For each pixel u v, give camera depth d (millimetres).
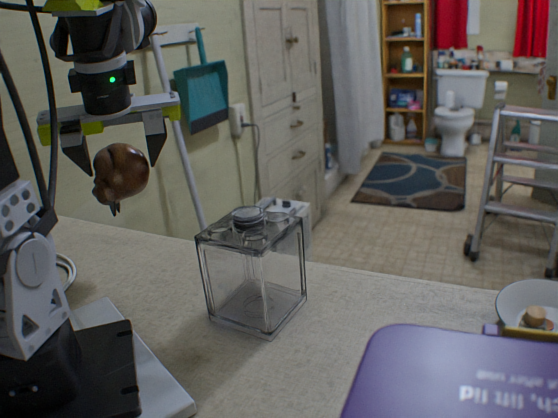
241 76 1754
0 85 835
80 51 403
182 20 1370
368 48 3746
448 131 3642
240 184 1839
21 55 870
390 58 4207
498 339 219
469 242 2198
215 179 1666
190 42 1424
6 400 299
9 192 283
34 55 901
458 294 462
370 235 2543
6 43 830
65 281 549
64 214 1041
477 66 3767
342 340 413
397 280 500
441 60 3888
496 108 2061
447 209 2757
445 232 2495
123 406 318
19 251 284
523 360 202
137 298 504
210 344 421
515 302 413
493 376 195
